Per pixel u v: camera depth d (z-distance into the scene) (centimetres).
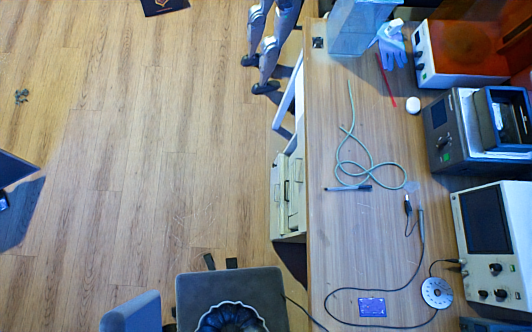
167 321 139.0
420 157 79.6
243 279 97.7
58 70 177.3
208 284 97.5
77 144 164.1
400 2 68.1
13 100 172.3
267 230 149.5
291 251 146.5
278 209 123.9
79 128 166.7
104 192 156.4
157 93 171.8
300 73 107.1
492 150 64.7
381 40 89.2
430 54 79.7
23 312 141.2
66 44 182.2
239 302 86.5
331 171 79.0
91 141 164.4
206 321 92.6
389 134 81.5
